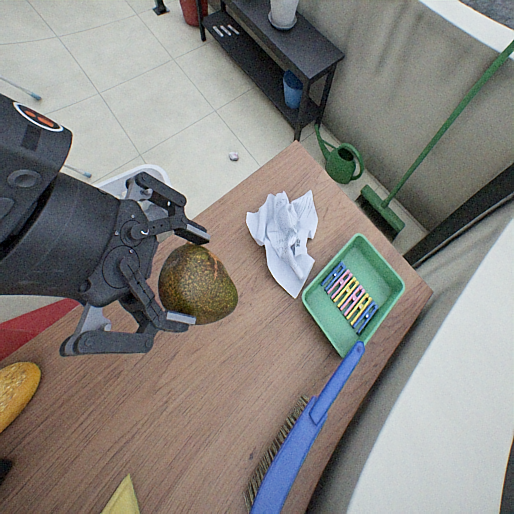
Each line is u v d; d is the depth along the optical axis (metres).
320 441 0.559
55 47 1.964
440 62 1.168
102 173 1.590
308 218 0.747
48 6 2.121
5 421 0.537
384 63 1.363
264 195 0.781
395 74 1.345
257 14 1.563
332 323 0.648
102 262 0.253
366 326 0.650
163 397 0.563
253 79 1.850
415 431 0.501
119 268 0.256
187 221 0.331
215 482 0.525
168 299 0.321
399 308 0.684
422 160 1.314
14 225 0.198
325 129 1.910
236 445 0.544
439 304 0.676
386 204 1.524
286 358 0.611
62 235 0.215
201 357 0.596
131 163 1.636
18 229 0.210
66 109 1.755
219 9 2.294
